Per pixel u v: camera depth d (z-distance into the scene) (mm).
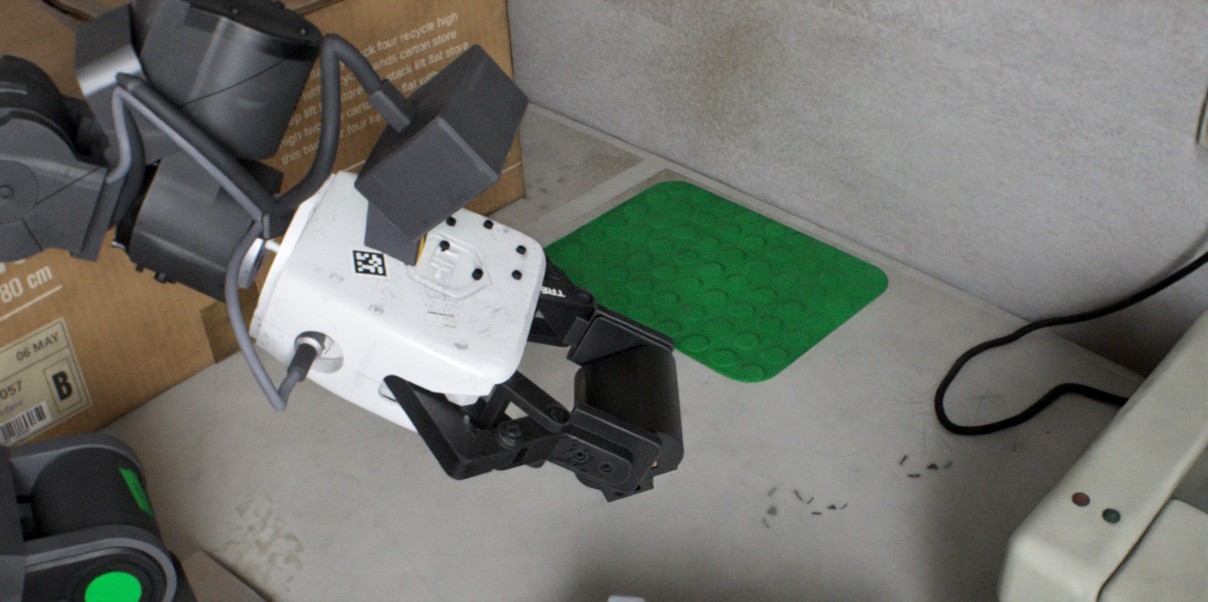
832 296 909
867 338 875
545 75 1157
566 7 1085
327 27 797
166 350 817
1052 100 802
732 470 772
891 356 859
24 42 770
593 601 692
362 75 419
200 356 843
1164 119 750
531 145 1094
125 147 415
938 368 849
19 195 399
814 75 934
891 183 939
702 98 1031
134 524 516
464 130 418
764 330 878
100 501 517
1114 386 834
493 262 502
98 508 513
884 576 704
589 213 1004
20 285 705
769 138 1003
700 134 1056
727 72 995
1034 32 783
